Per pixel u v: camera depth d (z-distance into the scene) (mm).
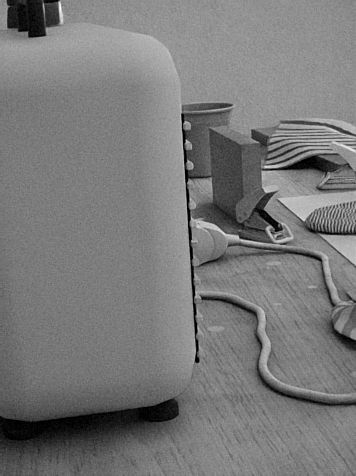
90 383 562
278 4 1944
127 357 563
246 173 1016
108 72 528
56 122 526
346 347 692
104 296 552
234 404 614
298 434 567
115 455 556
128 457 553
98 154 534
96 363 560
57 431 591
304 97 1994
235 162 1036
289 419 587
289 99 1991
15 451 567
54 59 525
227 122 1294
